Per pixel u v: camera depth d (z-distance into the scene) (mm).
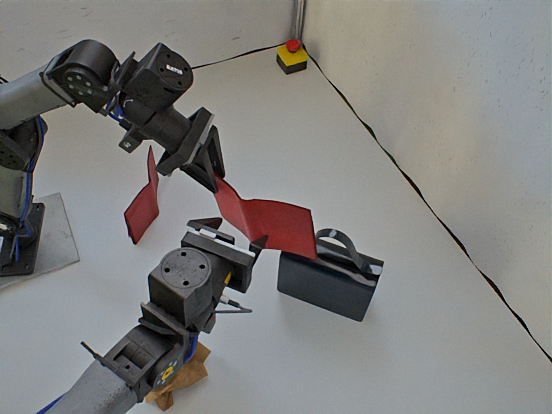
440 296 1120
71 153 1331
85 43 689
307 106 1457
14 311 1074
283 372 1015
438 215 1239
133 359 589
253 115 1430
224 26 1473
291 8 1535
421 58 1110
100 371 570
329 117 1433
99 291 1106
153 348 594
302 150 1359
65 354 1024
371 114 1384
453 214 1189
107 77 693
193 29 1443
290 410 973
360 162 1339
